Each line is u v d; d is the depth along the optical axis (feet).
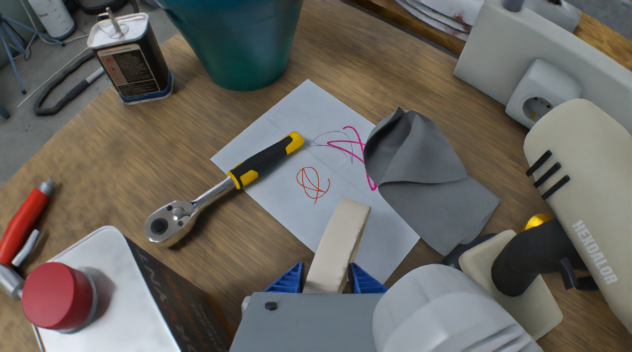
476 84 1.553
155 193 1.269
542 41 1.197
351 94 1.524
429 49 1.689
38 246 1.139
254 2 1.009
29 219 1.122
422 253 1.205
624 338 1.054
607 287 0.505
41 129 4.880
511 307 0.886
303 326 0.494
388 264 1.181
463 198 1.294
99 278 0.518
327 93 1.518
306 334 0.473
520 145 1.440
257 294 0.591
